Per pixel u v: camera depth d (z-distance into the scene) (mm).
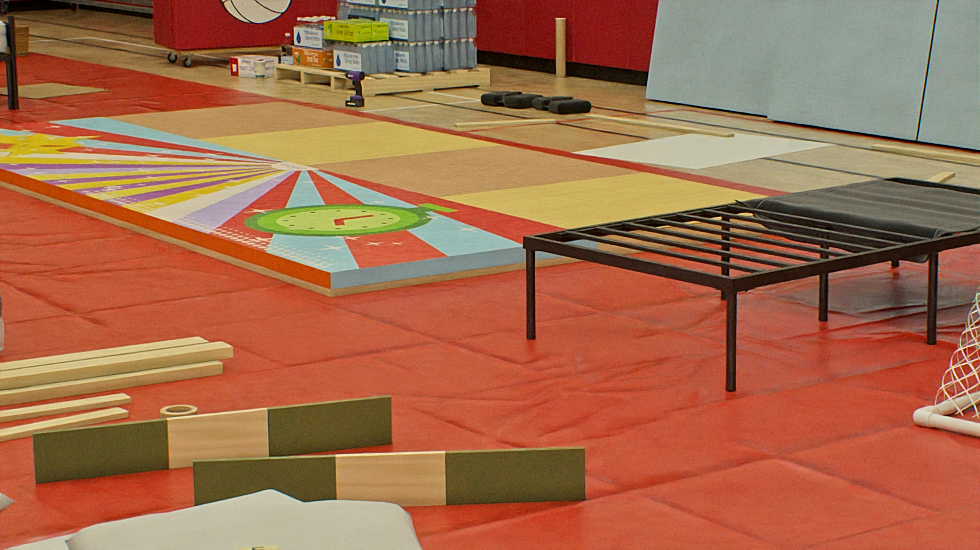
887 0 12178
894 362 7007
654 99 13943
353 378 6877
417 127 12839
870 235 7516
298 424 6016
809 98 12646
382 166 10695
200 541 3843
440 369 6981
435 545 5243
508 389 6719
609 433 6211
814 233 7727
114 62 16834
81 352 6942
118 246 9166
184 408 6470
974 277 8332
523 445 6098
